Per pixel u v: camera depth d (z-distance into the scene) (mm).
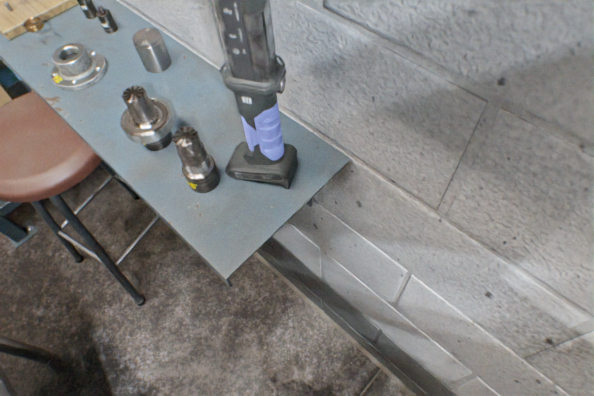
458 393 920
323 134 587
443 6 316
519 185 383
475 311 608
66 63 636
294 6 441
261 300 1394
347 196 658
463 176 434
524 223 411
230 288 1421
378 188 572
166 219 521
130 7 791
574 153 320
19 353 1163
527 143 345
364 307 996
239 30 345
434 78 369
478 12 299
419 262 632
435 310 707
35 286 1454
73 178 922
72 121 622
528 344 563
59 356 1319
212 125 605
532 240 419
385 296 838
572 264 401
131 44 717
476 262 520
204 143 587
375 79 426
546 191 364
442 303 668
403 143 464
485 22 300
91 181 1696
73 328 1367
